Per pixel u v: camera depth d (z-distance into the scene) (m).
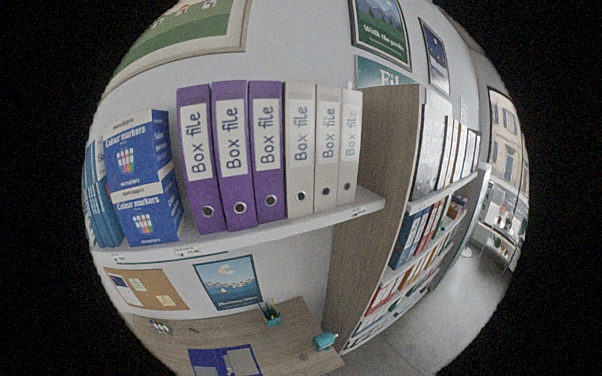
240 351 0.609
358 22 0.550
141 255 0.270
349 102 0.410
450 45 0.933
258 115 0.331
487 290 1.196
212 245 0.353
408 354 0.973
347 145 0.454
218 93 0.273
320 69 0.595
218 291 0.746
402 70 0.765
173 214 0.327
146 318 0.544
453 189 0.705
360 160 0.664
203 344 0.586
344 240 0.852
